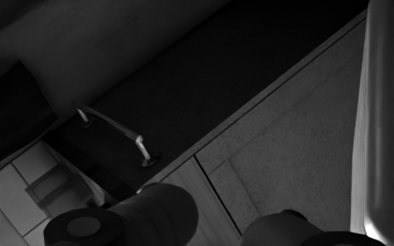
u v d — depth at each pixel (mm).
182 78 1760
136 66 1973
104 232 133
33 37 1813
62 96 1885
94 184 1530
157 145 1517
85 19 1871
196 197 1470
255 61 1635
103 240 130
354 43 1592
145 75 1902
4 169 1841
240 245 157
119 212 141
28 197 1890
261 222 155
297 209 1624
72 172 1753
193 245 1493
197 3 2025
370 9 711
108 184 1466
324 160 1633
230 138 1481
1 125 1739
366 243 143
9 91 1725
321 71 1562
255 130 1508
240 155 1513
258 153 1535
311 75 1551
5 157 1757
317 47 1543
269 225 153
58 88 1875
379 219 572
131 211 141
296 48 1587
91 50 1898
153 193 147
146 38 1970
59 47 1852
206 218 1494
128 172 1477
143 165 1456
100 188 1487
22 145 1773
